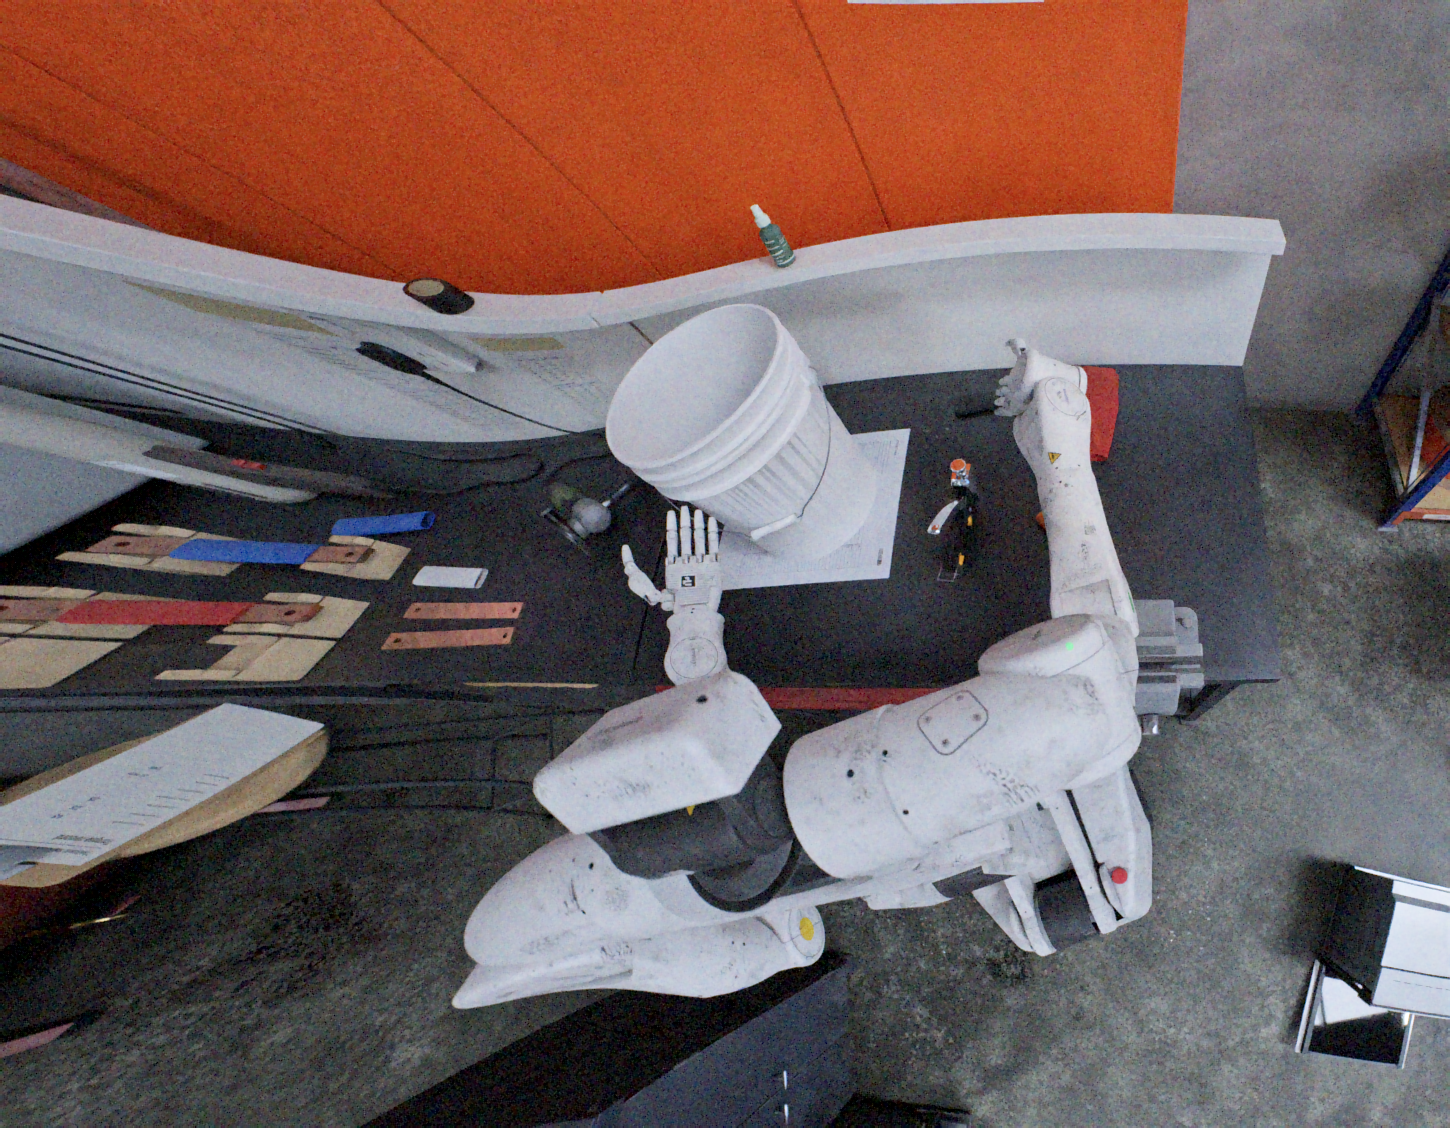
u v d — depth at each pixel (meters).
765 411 0.566
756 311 0.592
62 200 0.757
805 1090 1.054
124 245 0.647
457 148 0.668
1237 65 0.839
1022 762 0.278
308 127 0.684
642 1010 0.870
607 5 0.540
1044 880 1.313
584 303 0.654
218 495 0.907
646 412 0.602
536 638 0.814
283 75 0.647
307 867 1.480
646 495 0.907
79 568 0.851
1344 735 1.661
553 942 0.241
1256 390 1.946
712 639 0.564
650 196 0.703
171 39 0.648
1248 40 0.796
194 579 0.847
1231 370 0.979
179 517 0.889
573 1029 0.788
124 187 0.799
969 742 0.272
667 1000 0.930
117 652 0.802
